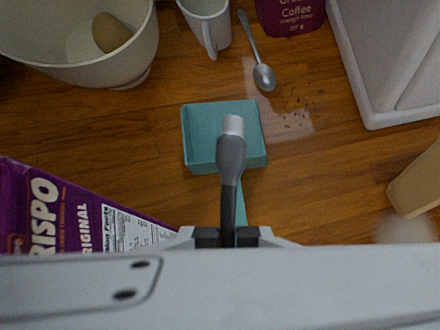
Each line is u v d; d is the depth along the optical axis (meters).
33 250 0.129
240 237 0.104
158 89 0.343
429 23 0.214
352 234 0.359
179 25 0.361
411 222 0.375
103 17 0.293
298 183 0.357
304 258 0.070
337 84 0.388
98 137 0.323
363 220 0.365
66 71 0.250
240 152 0.105
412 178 0.297
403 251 0.083
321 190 0.361
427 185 0.280
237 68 0.366
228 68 0.364
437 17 0.209
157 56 0.349
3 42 0.256
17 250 0.117
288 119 0.368
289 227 0.346
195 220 0.328
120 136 0.327
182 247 0.092
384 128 0.391
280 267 0.064
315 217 0.354
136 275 0.053
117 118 0.330
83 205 0.162
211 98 0.354
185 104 0.343
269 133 0.360
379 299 0.056
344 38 0.355
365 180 0.374
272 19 0.351
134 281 0.051
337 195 0.364
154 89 0.343
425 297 0.059
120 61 0.264
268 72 0.368
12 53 0.252
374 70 0.300
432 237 0.378
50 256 0.057
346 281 0.061
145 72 0.318
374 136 0.386
